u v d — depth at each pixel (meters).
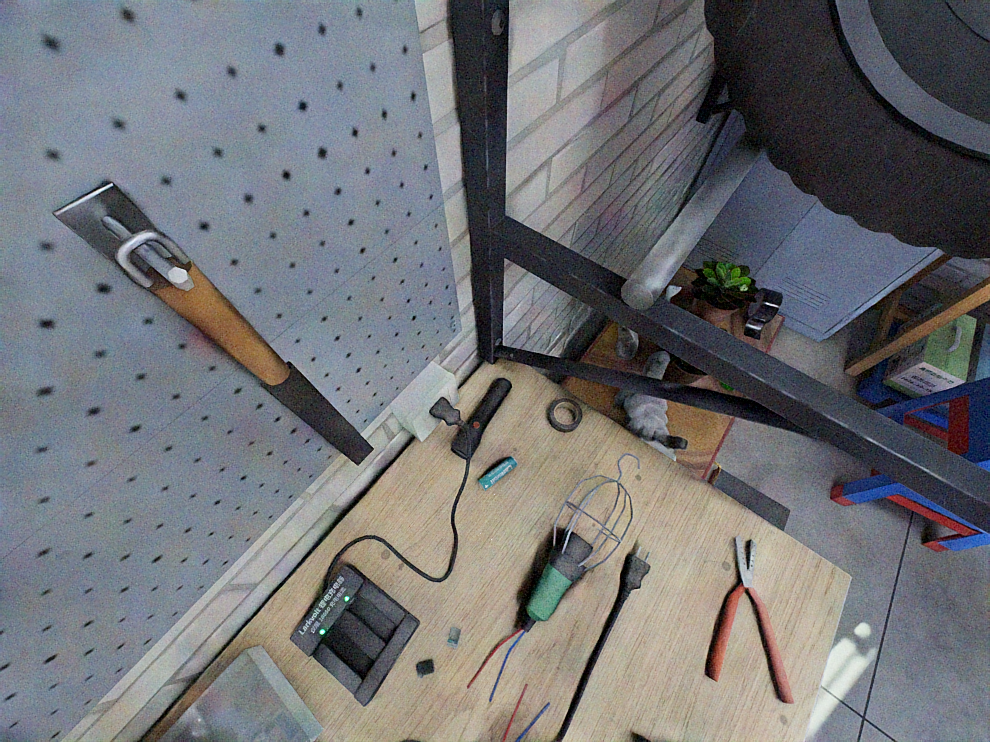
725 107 0.979
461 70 0.296
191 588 0.352
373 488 0.577
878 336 1.593
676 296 1.256
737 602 0.504
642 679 0.473
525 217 0.540
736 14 0.354
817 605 0.512
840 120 0.363
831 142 0.377
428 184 0.315
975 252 0.373
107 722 0.397
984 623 1.235
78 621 0.270
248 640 0.487
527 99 0.399
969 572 1.303
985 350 1.400
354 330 0.340
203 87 0.169
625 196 0.902
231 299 0.232
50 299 0.166
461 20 0.268
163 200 0.179
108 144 0.155
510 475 0.588
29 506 0.204
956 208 0.356
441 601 0.510
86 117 0.146
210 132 0.179
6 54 0.125
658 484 0.584
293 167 0.219
